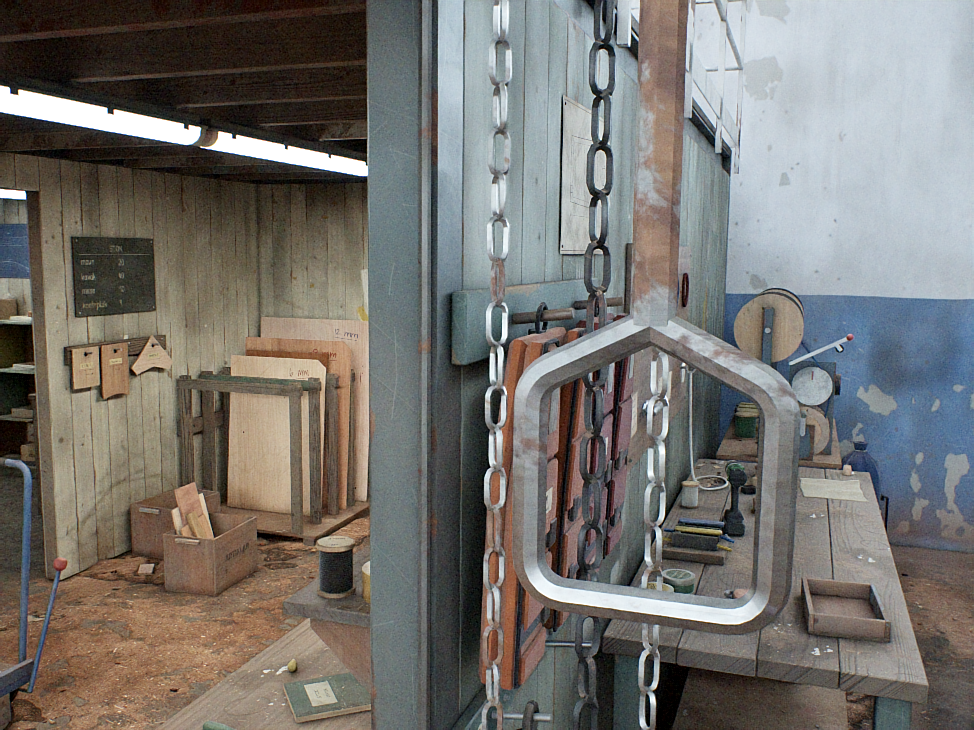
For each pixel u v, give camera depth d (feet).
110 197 16.423
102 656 12.936
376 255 3.946
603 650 7.067
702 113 12.674
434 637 4.089
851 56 17.522
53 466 15.525
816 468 12.632
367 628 4.760
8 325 23.644
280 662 6.599
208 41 7.593
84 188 15.826
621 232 7.650
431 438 3.965
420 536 3.959
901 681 6.352
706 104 18.504
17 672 10.827
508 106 4.670
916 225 17.495
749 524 9.977
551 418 4.249
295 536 17.877
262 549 17.592
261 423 19.394
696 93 18.543
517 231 4.924
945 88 17.060
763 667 6.672
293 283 20.737
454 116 3.973
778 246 18.369
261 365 19.351
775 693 10.676
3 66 8.331
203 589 15.250
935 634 13.982
